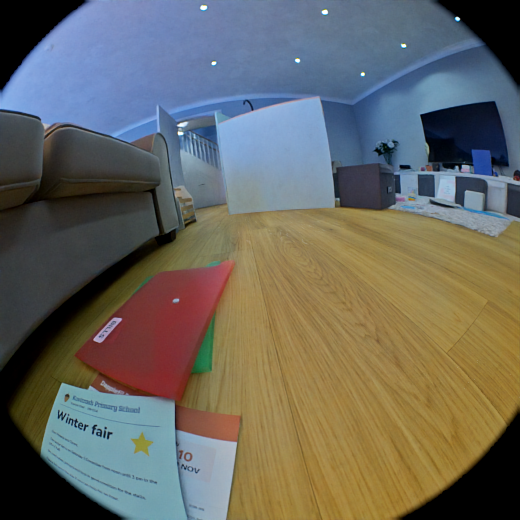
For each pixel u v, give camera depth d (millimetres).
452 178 1156
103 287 398
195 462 58
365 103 2519
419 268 282
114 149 296
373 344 161
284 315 247
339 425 85
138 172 429
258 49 1324
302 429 90
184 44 946
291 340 199
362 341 170
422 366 104
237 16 648
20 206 84
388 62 1122
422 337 138
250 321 244
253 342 204
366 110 2602
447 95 738
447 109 869
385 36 592
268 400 125
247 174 1446
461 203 945
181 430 87
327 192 1243
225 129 1357
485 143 542
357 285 285
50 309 141
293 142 1197
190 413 107
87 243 277
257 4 476
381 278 287
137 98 1727
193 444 75
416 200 1376
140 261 608
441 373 82
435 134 1310
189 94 2227
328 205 1276
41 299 123
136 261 617
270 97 2783
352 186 1140
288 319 238
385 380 112
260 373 157
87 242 277
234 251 567
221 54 1336
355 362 146
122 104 1672
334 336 190
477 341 79
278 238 643
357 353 156
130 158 376
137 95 1647
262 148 1309
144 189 569
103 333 186
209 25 724
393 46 715
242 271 415
